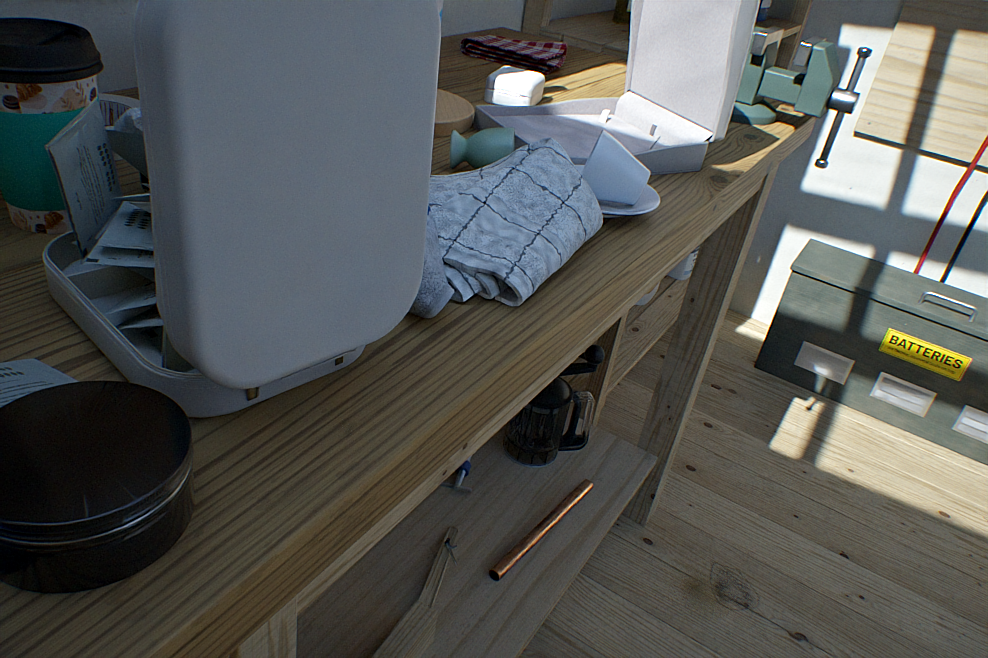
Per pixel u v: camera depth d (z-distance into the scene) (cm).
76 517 29.2
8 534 29.0
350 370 46.4
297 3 30.8
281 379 39.4
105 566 30.9
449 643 112.8
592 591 148.1
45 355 43.8
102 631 29.8
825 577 159.3
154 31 28.2
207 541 34.1
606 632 140.5
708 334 139.2
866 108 210.1
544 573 126.2
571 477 147.0
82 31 52.9
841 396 214.7
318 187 35.4
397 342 49.6
